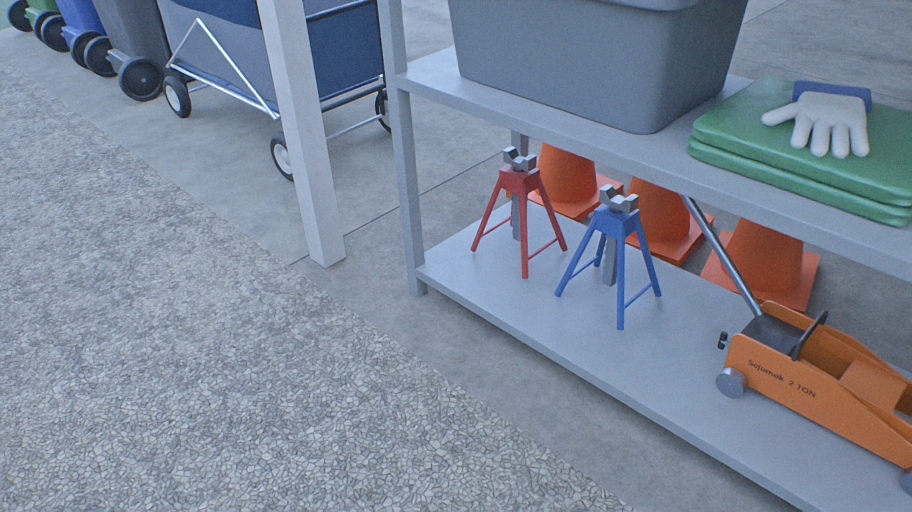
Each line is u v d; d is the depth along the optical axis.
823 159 0.950
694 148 1.073
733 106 1.105
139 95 2.997
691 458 1.355
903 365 1.526
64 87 3.235
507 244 1.816
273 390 1.559
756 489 1.288
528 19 1.196
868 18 3.555
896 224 0.900
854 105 1.037
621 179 2.265
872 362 1.245
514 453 1.387
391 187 2.288
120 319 1.789
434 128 2.645
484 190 2.245
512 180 1.625
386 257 1.964
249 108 2.894
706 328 1.517
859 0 3.826
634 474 1.332
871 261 0.883
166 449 1.431
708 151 1.055
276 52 1.582
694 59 1.141
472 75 1.379
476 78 1.375
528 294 1.643
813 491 1.165
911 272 0.851
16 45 3.857
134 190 2.358
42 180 2.457
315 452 1.411
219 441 1.444
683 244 1.899
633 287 1.646
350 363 1.620
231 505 1.313
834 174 0.930
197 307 1.816
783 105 1.101
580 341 1.503
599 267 1.717
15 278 1.962
